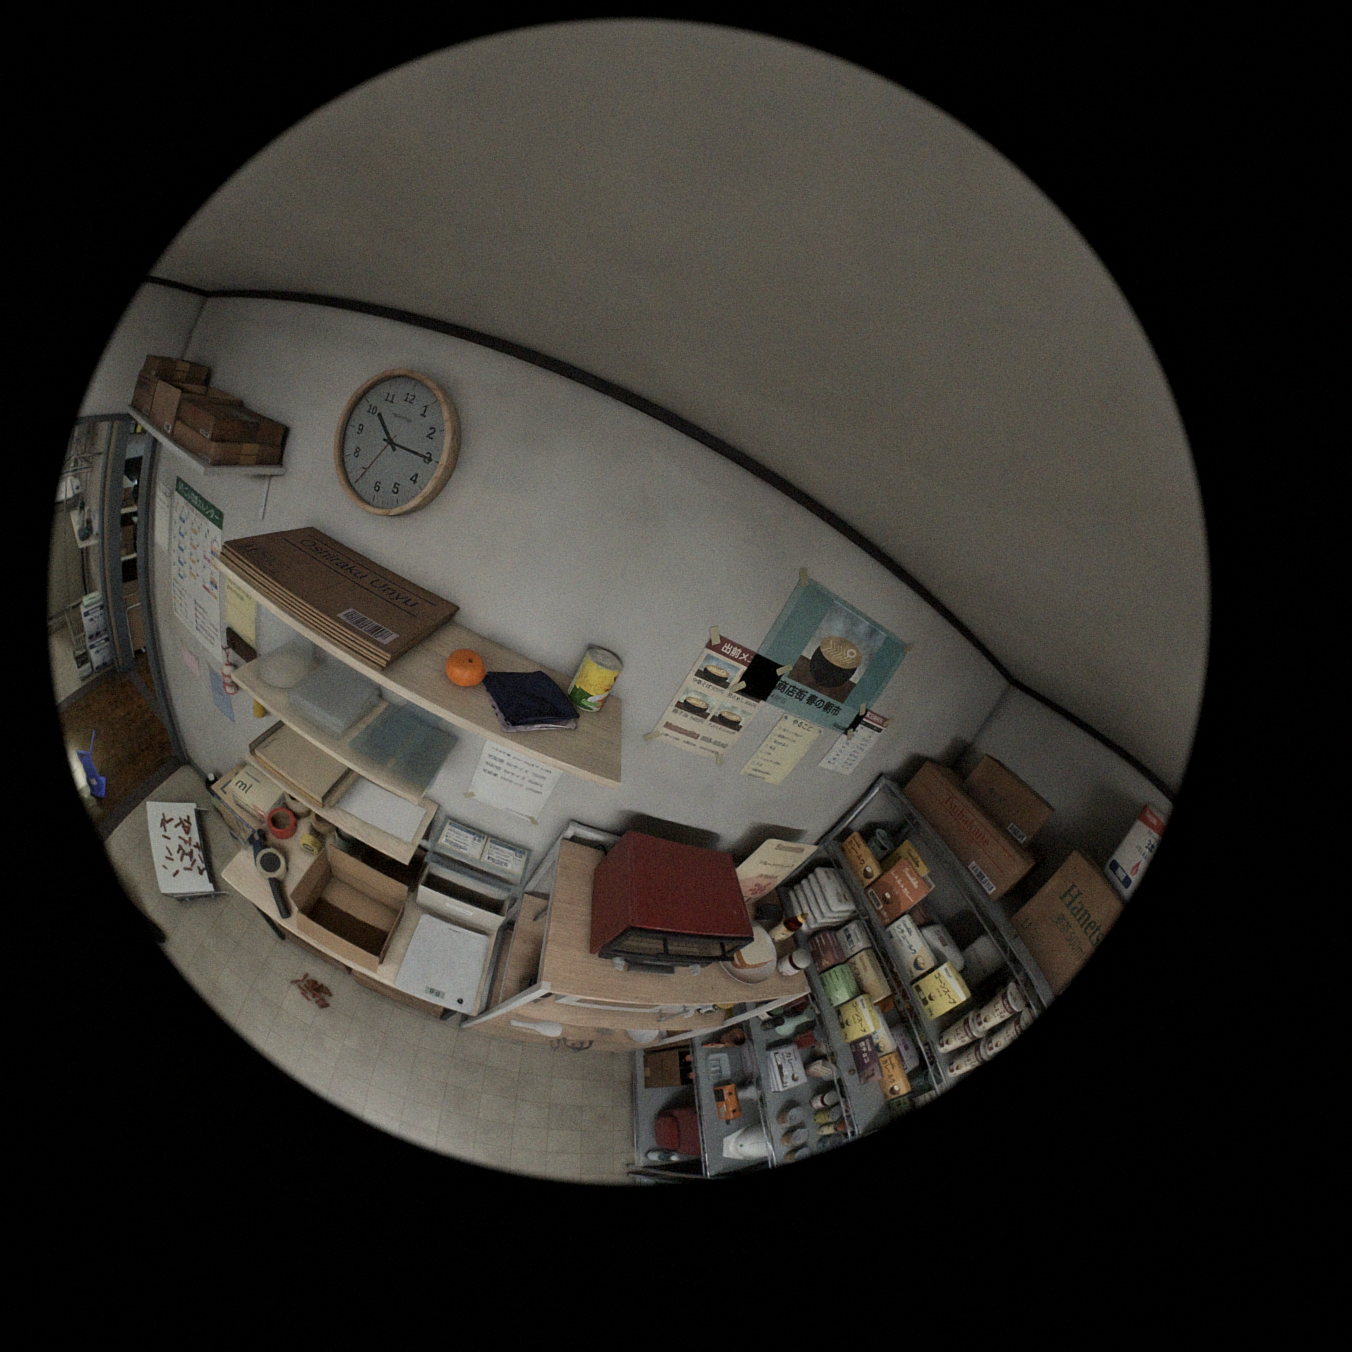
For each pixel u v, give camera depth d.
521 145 0.100
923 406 0.199
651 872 0.623
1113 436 0.064
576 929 0.592
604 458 0.612
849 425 0.302
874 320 0.154
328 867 0.646
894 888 0.607
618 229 0.176
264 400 0.521
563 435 0.598
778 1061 0.444
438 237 0.225
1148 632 0.106
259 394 0.513
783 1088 0.336
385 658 0.445
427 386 0.521
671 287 0.230
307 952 0.658
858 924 0.692
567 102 0.064
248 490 0.582
